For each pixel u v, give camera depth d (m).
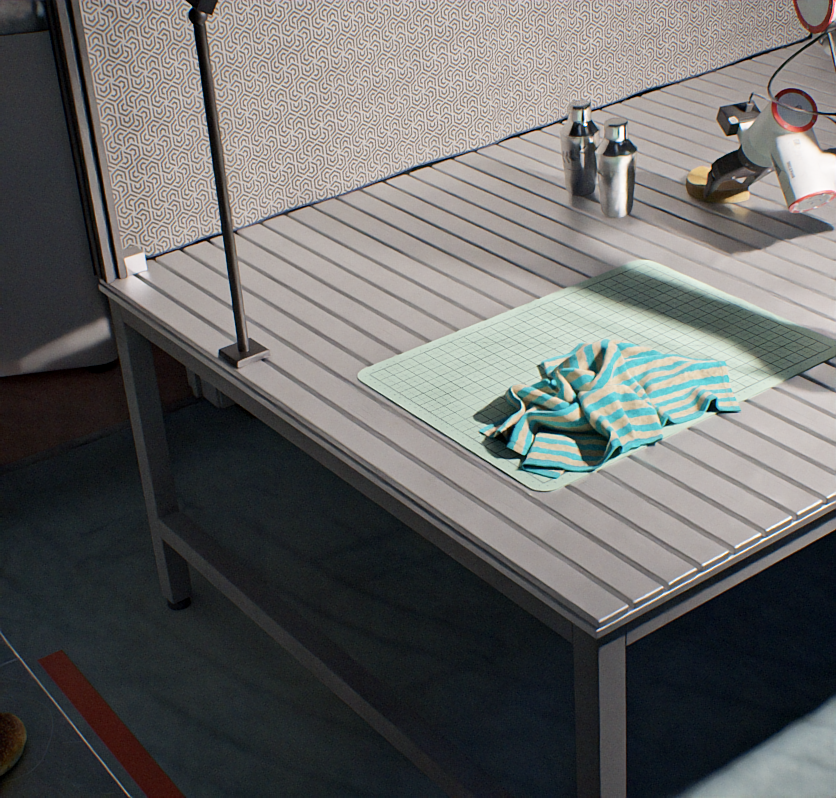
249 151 2.903
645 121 3.298
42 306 3.890
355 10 2.932
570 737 2.740
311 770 2.711
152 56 2.719
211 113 2.305
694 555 1.972
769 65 3.561
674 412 2.263
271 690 2.900
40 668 2.999
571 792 2.625
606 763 2.003
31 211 3.770
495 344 2.483
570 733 2.749
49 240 3.811
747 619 2.988
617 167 2.819
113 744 2.800
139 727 2.836
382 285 2.700
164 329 2.638
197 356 2.561
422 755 2.412
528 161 3.148
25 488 3.556
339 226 2.930
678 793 2.607
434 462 2.200
